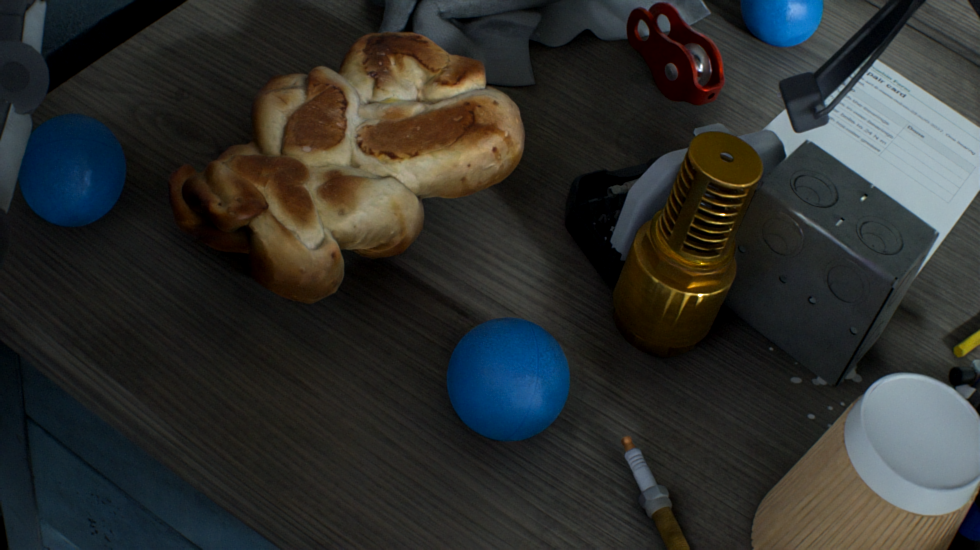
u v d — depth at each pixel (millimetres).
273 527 677
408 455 694
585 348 769
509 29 938
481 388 673
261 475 667
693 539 695
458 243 804
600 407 742
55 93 820
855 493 623
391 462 689
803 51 1021
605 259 800
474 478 693
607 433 731
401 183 737
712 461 732
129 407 690
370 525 661
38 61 483
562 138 888
